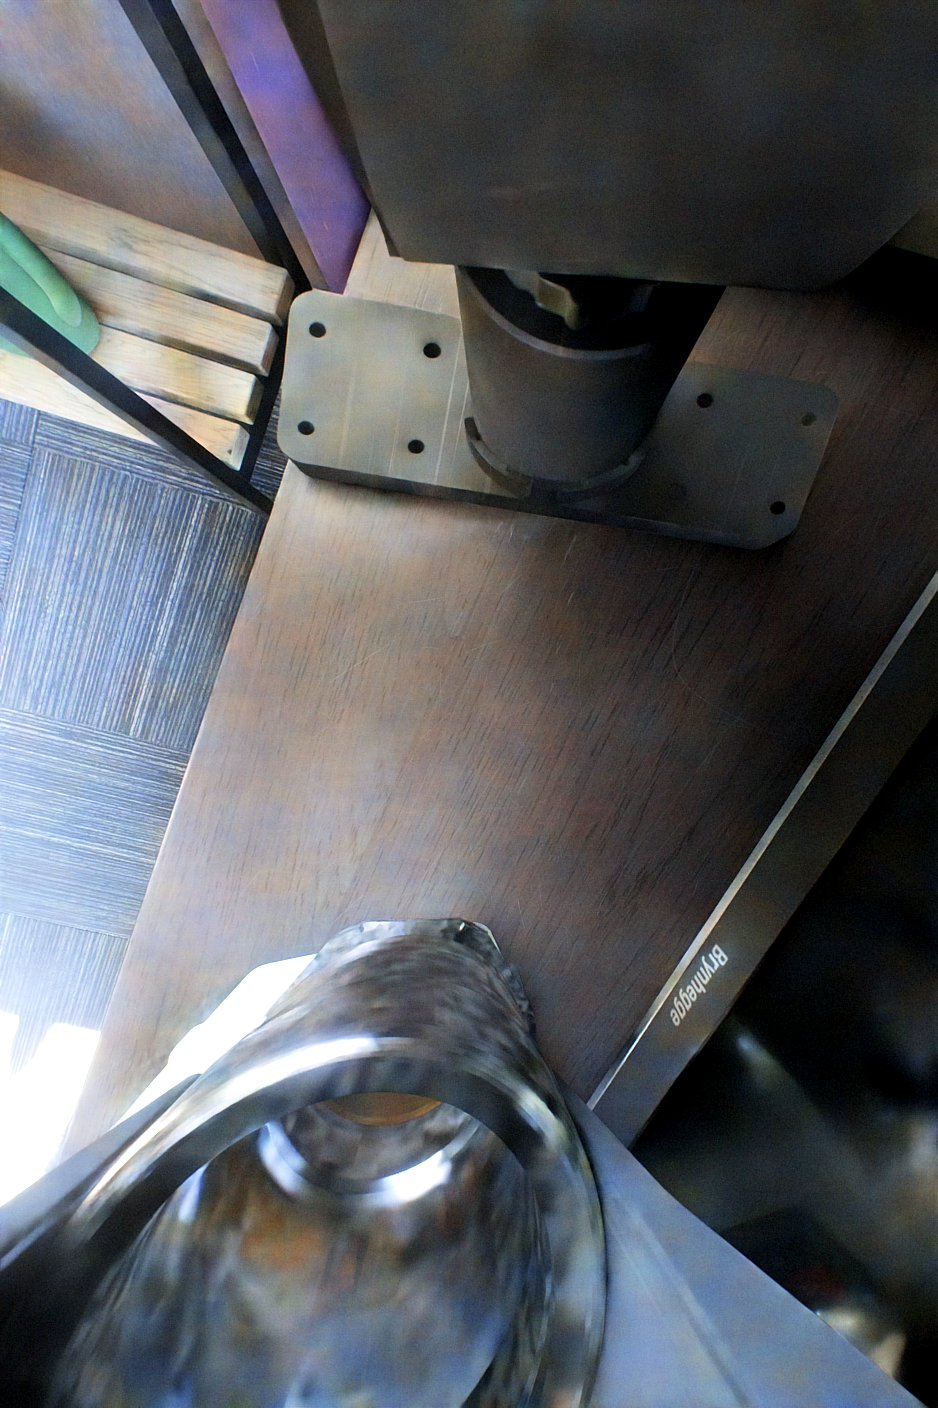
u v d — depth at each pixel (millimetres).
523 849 176
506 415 103
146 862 770
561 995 193
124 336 392
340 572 150
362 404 129
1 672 688
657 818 174
